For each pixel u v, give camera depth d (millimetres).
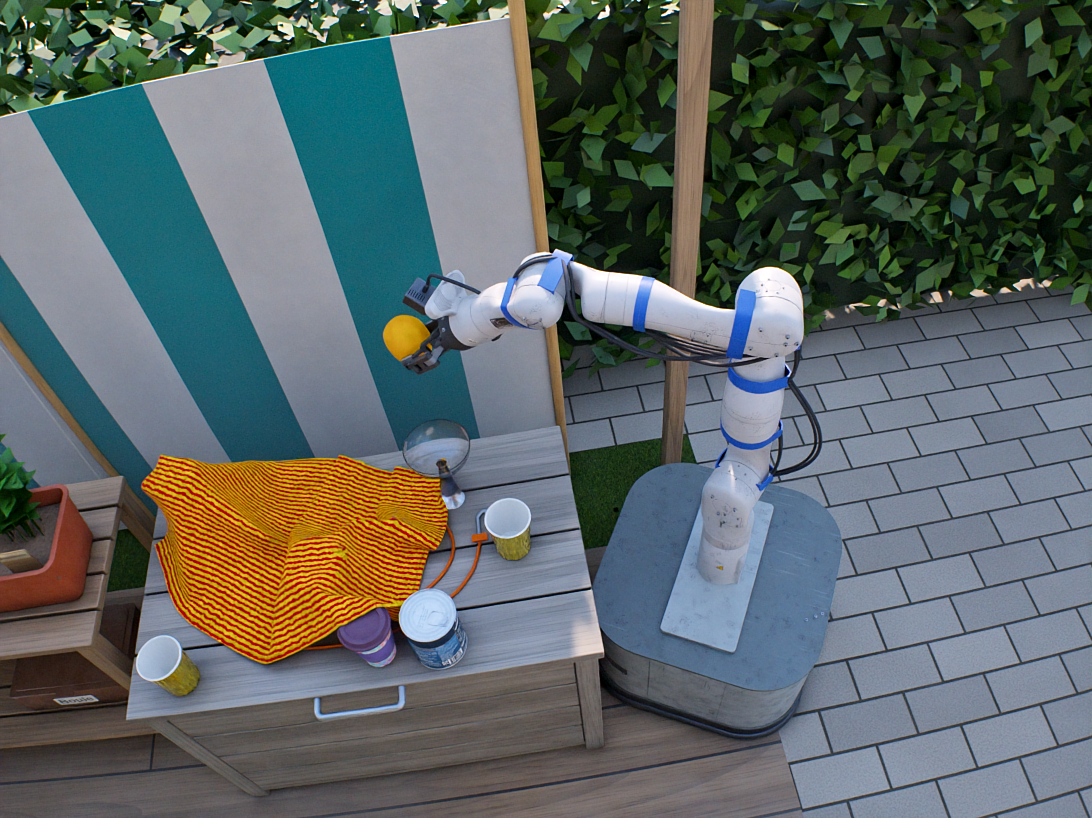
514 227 1534
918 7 1505
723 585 1615
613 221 1906
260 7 1585
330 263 1543
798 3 1454
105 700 1640
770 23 1545
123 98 1214
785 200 1925
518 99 1328
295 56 1212
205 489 1370
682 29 1214
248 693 1286
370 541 1385
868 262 2062
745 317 1049
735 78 1567
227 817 1681
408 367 1334
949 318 2437
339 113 1305
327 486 1515
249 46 1431
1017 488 2040
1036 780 1587
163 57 1558
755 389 1192
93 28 1664
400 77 1268
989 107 1722
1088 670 1720
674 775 1678
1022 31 1631
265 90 1249
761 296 1061
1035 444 2121
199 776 1742
